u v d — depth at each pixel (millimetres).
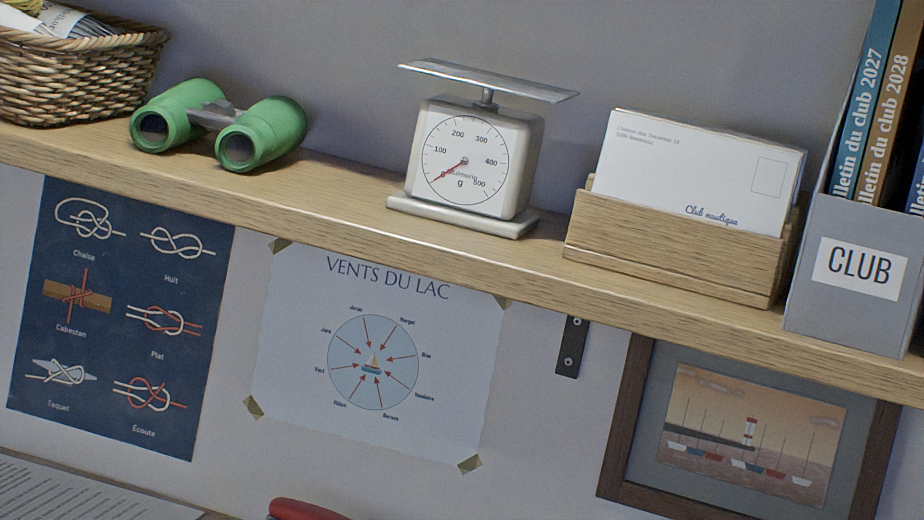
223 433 2113
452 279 1711
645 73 1934
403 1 1993
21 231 2148
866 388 1624
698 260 1730
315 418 2080
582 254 1758
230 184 1786
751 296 1721
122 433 2146
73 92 1874
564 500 2016
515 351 2010
